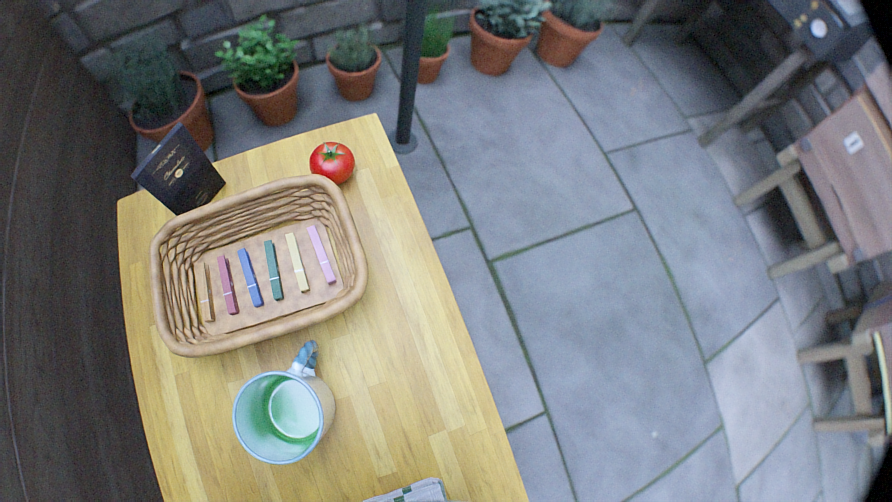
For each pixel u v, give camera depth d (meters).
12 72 0.492
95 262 0.719
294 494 0.342
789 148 0.710
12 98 0.495
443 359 0.391
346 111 1.115
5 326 0.408
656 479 0.744
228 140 1.085
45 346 0.488
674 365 0.845
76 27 0.704
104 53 0.817
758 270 0.936
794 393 0.776
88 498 0.441
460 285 0.930
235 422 0.282
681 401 0.809
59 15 0.645
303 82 1.161
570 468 0.769
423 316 0.407
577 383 0.842
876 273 0.682
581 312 0.903
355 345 0.397
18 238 0.483
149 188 0.343
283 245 0.428
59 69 0.667
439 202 1.007
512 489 0.342
